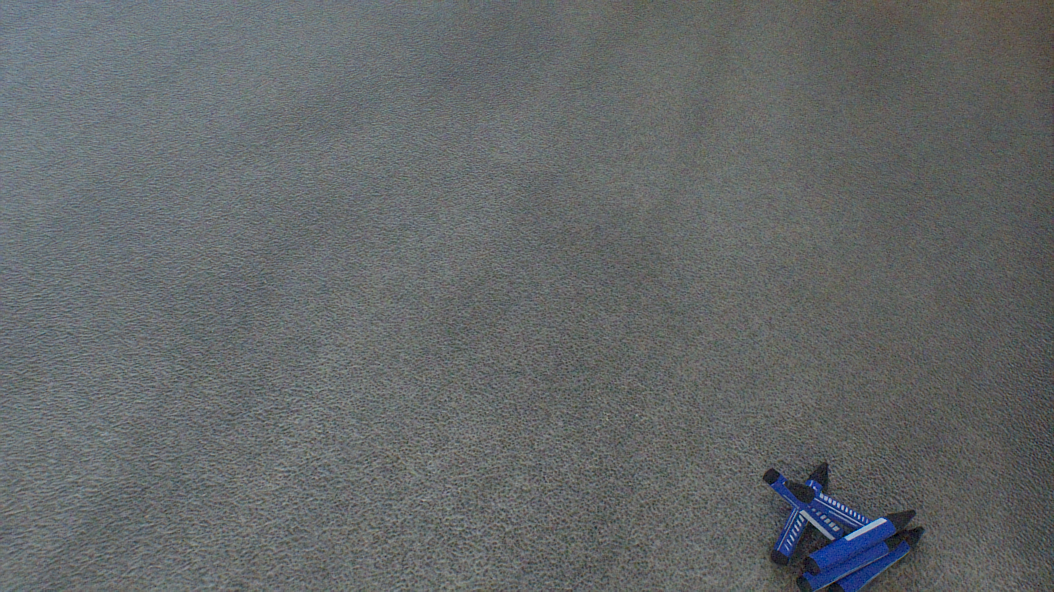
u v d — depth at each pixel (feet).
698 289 2.389
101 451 1.989
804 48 3.232
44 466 1.960
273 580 1.798
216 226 2.496
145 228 2.481
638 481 1.983
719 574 1.837
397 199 2.596
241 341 2.217
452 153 2.748
